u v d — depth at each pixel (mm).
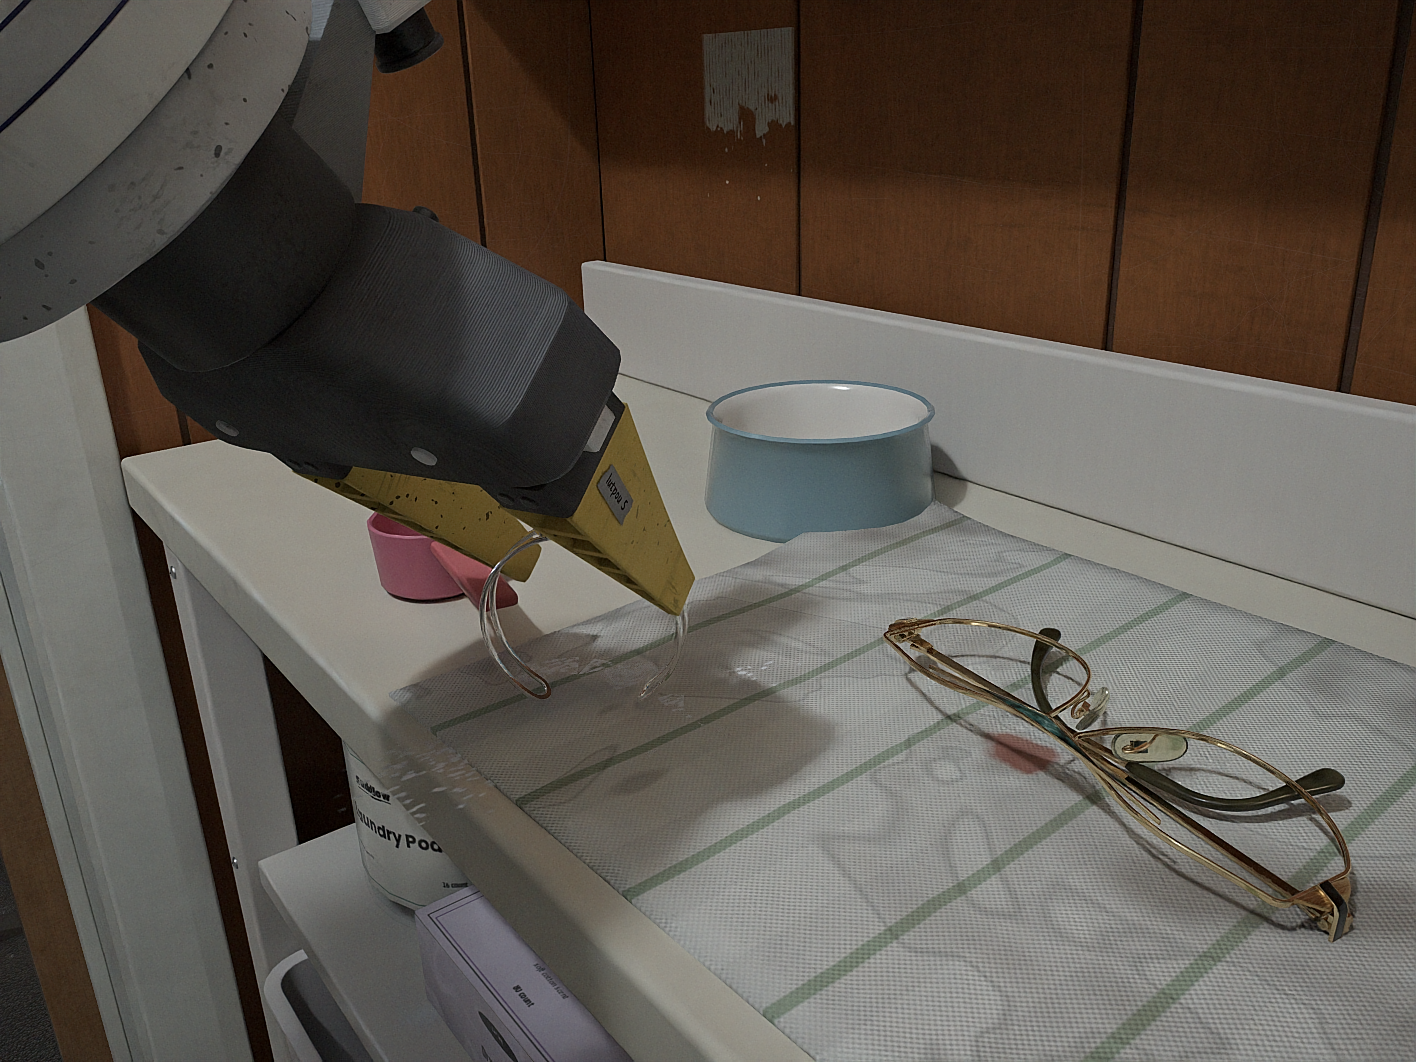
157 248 188
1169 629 393
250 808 692
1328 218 415
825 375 605
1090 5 469
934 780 315
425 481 329
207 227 210
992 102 517
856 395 545
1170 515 461
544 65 738
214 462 617
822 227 623
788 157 631
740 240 681
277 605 442
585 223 786
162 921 724
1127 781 307
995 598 421
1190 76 443
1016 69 503
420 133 702
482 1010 522
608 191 779
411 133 698
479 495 347
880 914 265
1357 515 402
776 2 610
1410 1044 225
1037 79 496
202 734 718
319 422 253
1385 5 384
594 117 769
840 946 256
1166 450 456
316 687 411
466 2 698
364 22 244
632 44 719
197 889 730
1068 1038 230
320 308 228
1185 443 448
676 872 283
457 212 729
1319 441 407
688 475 569
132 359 638
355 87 246
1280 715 339
